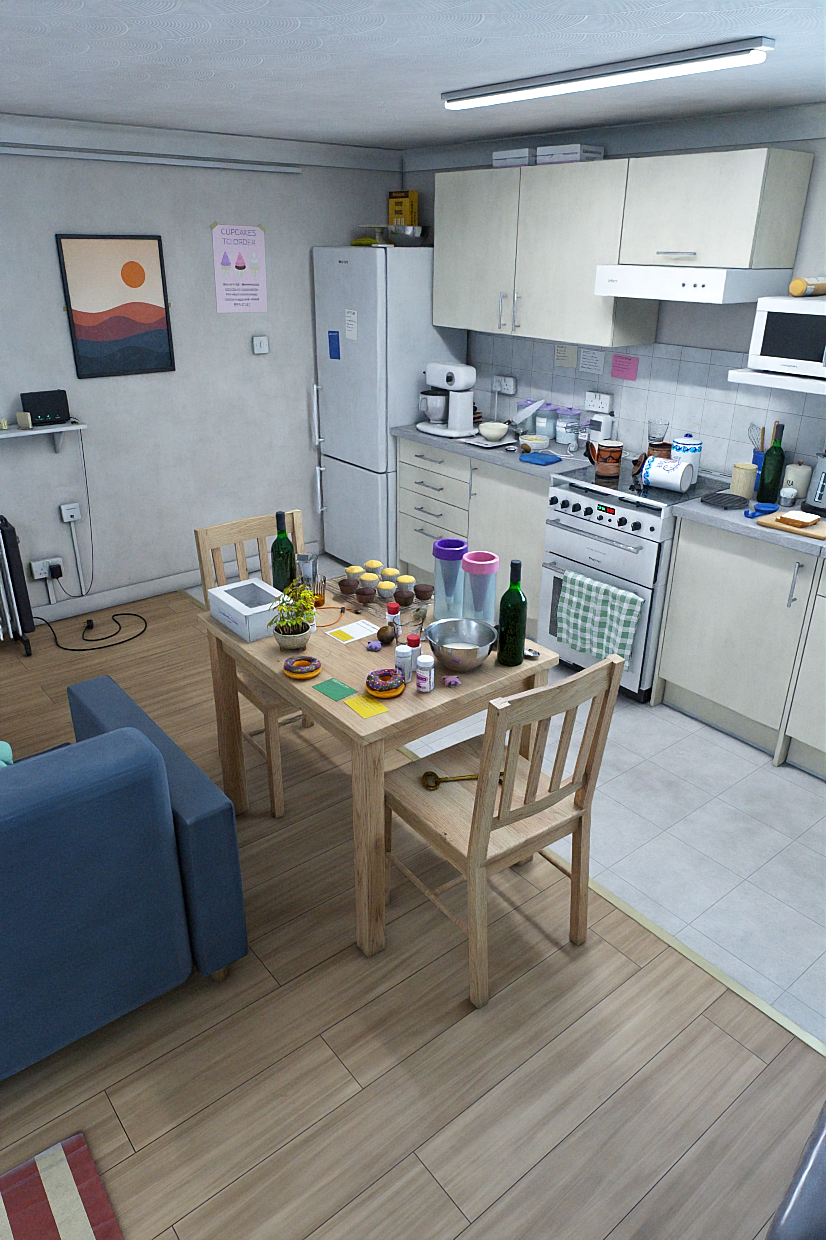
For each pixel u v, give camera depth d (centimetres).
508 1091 196.5
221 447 462.0
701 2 172.7
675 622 339.6
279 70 248.3
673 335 369.7
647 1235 168.4
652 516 325.3
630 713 355.1
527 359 438.9
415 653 226.8
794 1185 107.9
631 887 259.3
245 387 459.3
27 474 402.3
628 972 229.0
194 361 436.2
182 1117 189.8
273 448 483.0
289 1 175.9
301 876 262.0
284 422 482.0
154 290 410.7
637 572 336.9
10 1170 177.6
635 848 276.0
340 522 499.2
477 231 401.3
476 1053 205.6
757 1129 188.8
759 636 311.3
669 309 367.9
